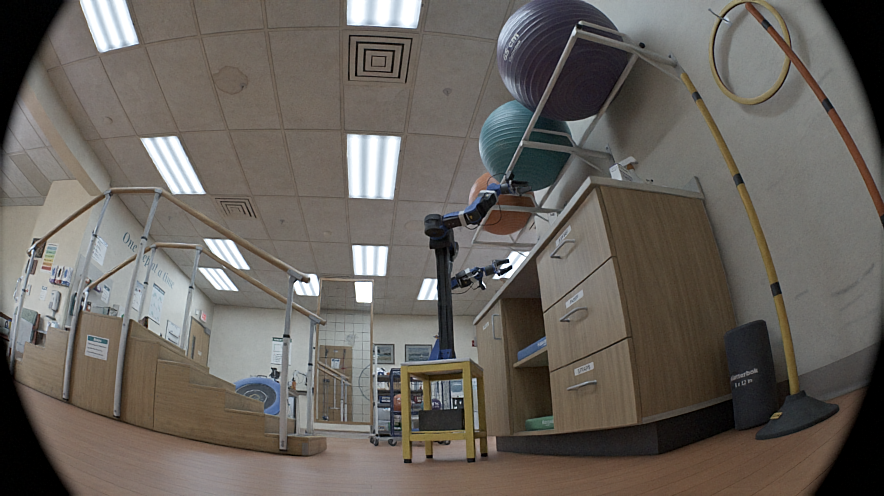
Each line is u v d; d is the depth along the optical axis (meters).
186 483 0.524
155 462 0.644
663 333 0.998
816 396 0.671
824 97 0.526
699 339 1.008
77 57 2.209
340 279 4.494
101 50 2.263
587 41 1.455
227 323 8.306
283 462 1.256
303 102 3.373
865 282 0.562
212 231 5.383
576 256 1.303
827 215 0.712
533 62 1.564
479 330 2.484
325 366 4.032
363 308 4.398
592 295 1.182
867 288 0.553
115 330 1.685
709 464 0.525
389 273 6.974
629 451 0.984
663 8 1.385
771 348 0.901
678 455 0.741
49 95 2.321
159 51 2.513
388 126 3.758
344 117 3.602
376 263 6.572
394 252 6.237
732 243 1.131
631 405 0.911
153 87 2.852
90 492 0.261
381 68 3.069
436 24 2.731
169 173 4.042
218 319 8.299
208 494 0.485
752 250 1.032
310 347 2.660
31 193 3.807
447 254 2.147
